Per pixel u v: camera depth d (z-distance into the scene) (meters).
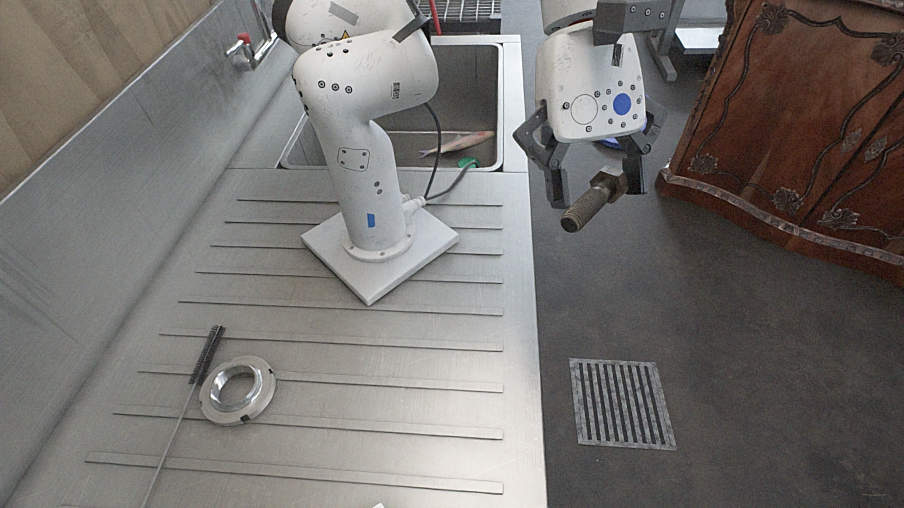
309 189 0.867
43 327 0.553
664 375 1.530
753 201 1.903
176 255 0.766
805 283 1.755
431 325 0.649
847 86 1.462
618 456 1.364
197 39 0.823
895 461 1.320
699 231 1.964
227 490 0.514
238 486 0.516
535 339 0.626
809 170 1.673
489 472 0.514
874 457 1.330
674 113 2.584
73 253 0.589
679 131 2.464
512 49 1.225
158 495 0.514
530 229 0.768
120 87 0.669
